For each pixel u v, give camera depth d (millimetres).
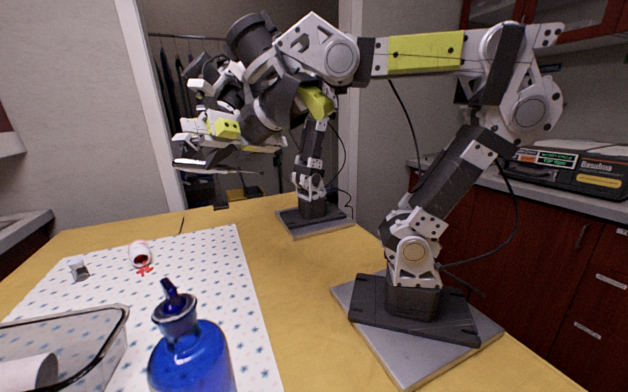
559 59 1325
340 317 456
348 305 463
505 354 380
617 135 1181
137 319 465
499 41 266
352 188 1549
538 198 1002
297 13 2557
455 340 379
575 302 981
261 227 815
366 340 398
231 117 384
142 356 394
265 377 357
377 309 439
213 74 509
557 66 1335
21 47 824
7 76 832
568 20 1262
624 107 1147
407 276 407
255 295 516
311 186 761
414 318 412
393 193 1720
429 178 380
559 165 981
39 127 902
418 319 411
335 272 581
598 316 924
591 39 1015
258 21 305
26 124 886
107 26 891
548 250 1035
